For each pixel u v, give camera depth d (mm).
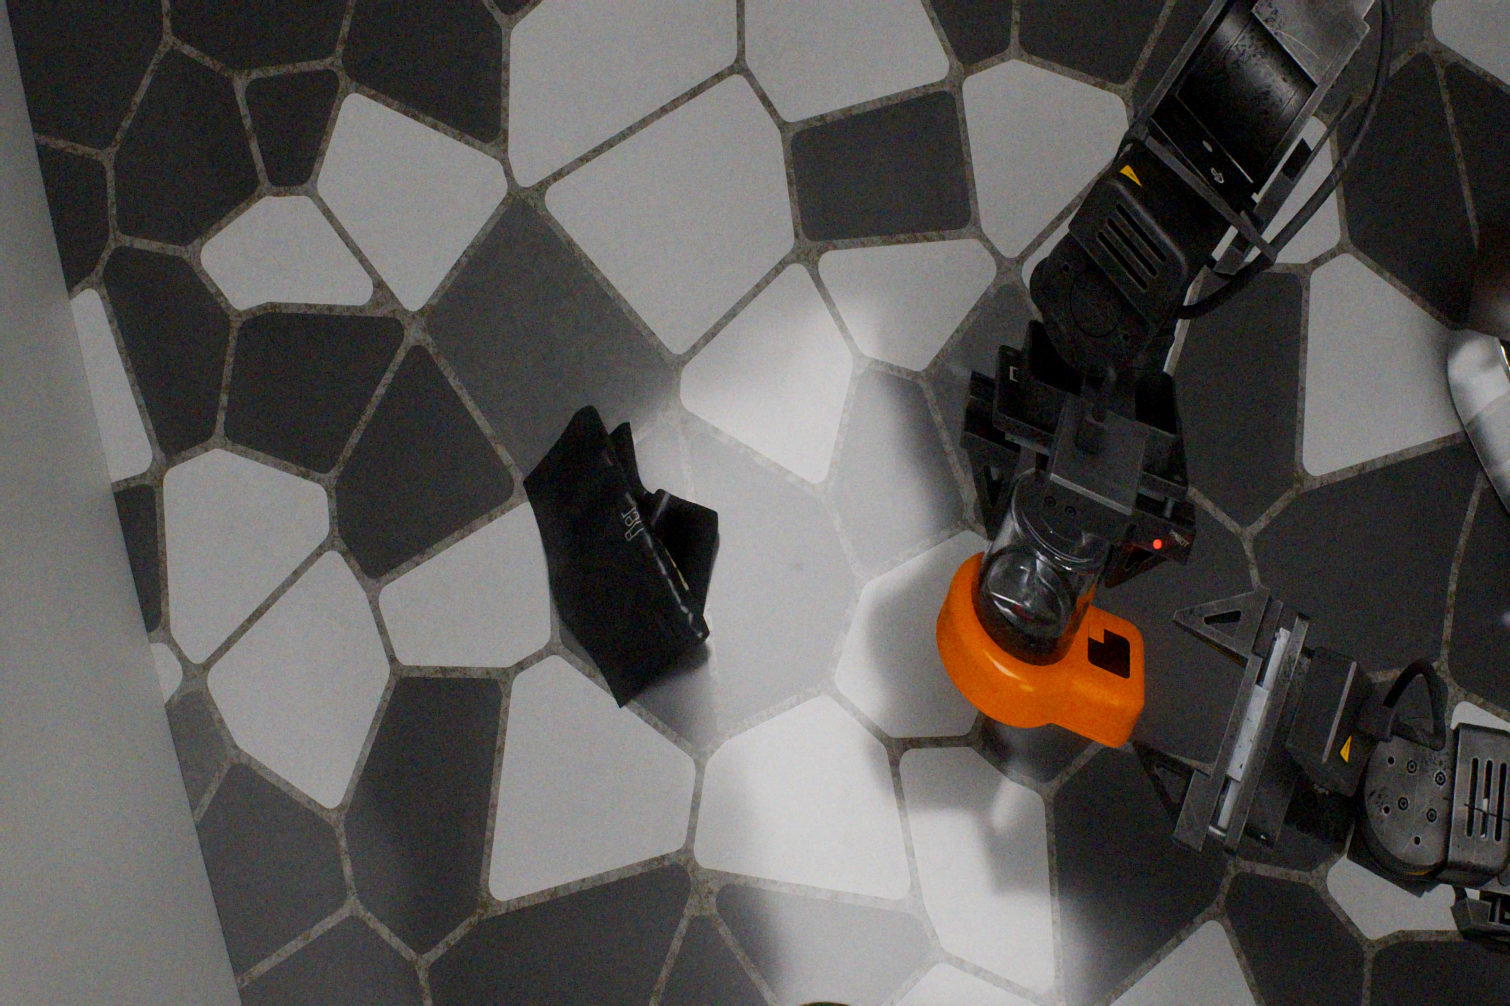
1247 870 1207
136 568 1234
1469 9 1318
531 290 1271
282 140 1288
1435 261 1283
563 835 1207
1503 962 1197
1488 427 1218
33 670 962
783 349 1266
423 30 1304
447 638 1228
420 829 1206
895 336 1268
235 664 1223
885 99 1298
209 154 1286
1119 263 785
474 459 1250
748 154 1290
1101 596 1238
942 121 1296
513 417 1255
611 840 1207
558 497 1223
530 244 1277
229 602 1231
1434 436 1261
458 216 1280
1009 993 1192
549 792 1212
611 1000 1189
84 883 943
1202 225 803
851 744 1219
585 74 1299
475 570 1237
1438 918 1202
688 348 1265
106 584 1159
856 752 1219
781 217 1282
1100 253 788
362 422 1253
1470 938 870
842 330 1268
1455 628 1237
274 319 1265
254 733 1216
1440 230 1287
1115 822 1212
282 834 1204
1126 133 805
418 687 1222
